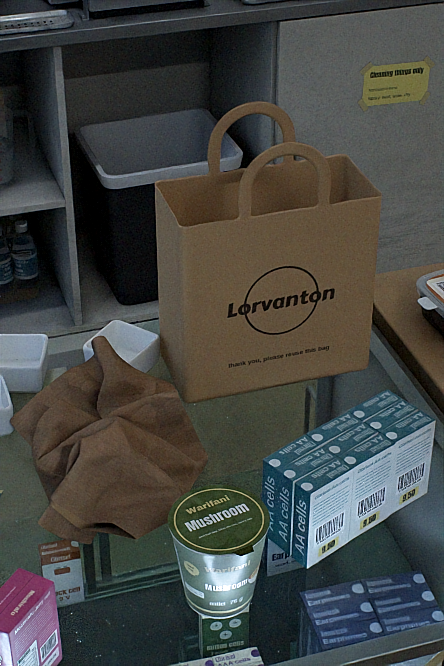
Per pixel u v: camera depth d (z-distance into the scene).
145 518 1.323
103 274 3.269
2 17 2.683
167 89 3.346
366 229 1.483
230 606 1.239
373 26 2.865
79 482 1.326
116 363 1.443
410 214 3.191
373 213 1.472
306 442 1.317
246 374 1.547
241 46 3.050
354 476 1.291
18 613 1.118
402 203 3.164
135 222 3.013
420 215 3.202
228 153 3.085
